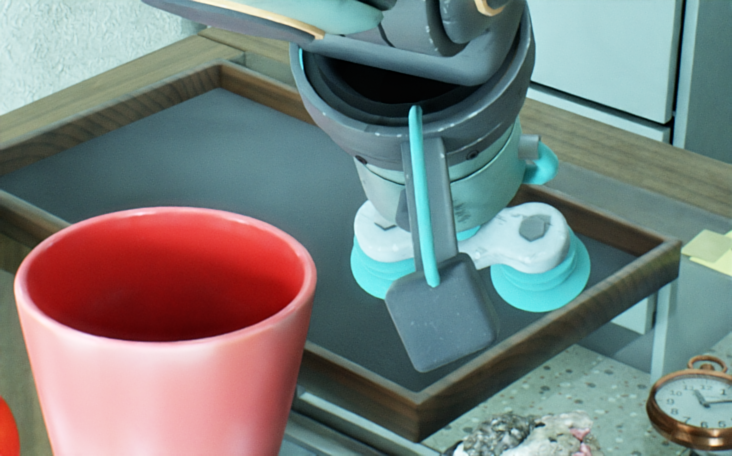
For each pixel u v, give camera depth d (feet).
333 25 1.513
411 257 2.255
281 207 3.304
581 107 8.188
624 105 8.056
